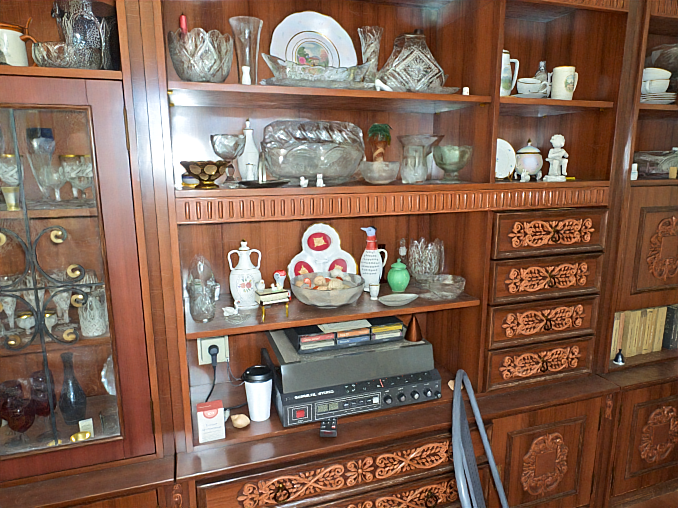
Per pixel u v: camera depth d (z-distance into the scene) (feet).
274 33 4.661
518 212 4.674
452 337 5.410
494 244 4.668
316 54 4.865
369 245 5.035
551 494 5.340
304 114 5.007
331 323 4.809
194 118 4.665
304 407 4.249
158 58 3.436
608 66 4.956
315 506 4.295
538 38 5.751
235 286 4.488
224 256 5.015
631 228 5.261
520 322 4.950
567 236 4.952
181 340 3.874
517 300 4.871
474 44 4.652
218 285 4.831
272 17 4.724
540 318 5.040
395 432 4.376
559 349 5.198
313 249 5.256
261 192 3.856
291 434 4.349
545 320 5.054
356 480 4.400
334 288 4.573
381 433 4.360
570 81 4.797
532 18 5.577
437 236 5.583
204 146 4.744
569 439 5.267
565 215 4.891
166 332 3.855
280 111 4.921
